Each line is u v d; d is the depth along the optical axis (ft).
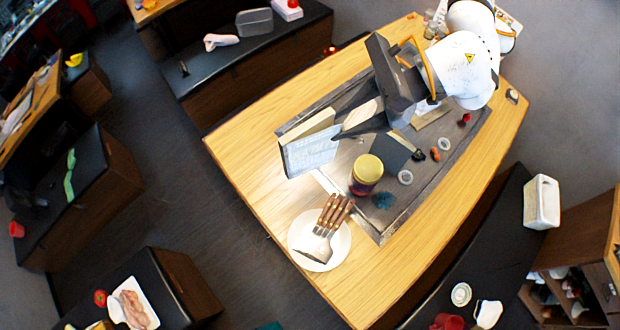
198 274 3.858
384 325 2.850
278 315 3.699
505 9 2.298
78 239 3.754
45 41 5.607
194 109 4.448
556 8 1.639
